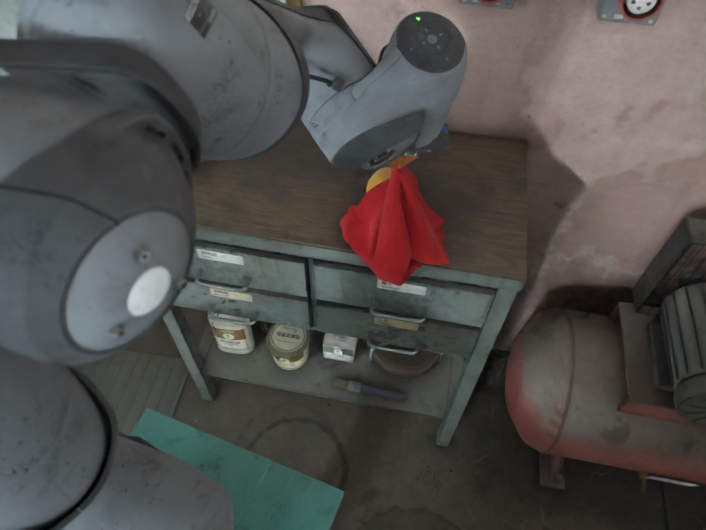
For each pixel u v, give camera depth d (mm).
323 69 561
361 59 577
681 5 892
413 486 1559
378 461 1599
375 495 1543
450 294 1007
